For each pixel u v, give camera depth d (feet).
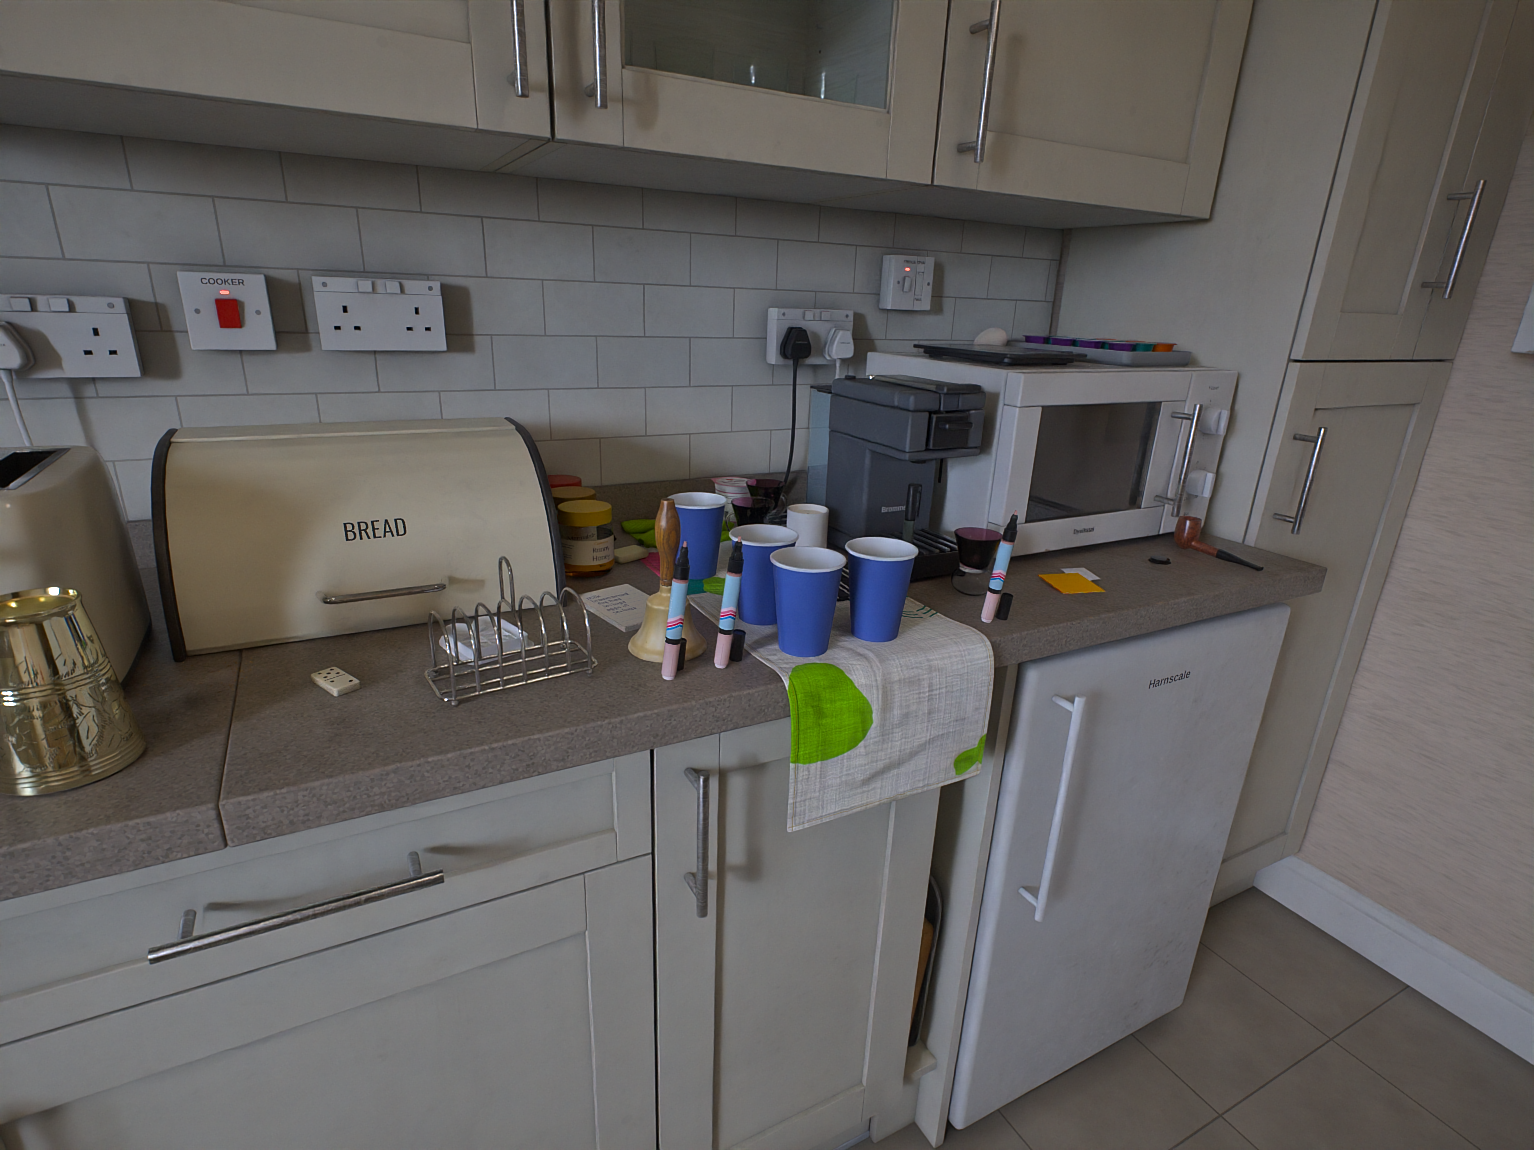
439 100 2.465
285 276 3.261
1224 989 5.268
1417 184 4.013
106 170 2.913
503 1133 2.814
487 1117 2.757
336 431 3.092
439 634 2.821
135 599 2.555
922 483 3.784
